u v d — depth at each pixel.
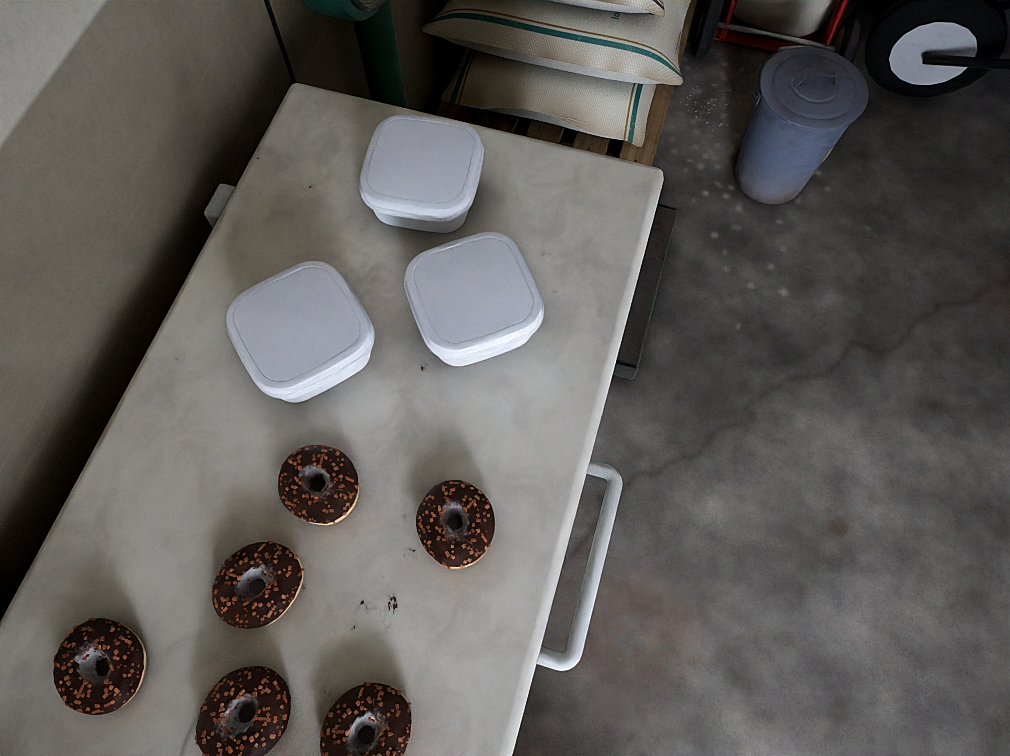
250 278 0.954
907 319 1.902
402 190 0.924
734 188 2.064
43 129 0.781
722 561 1.660
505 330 0.848
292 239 0.977
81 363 0.936
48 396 0.895
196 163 1.060
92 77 0.828
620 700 1.547
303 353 0.835
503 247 0.891
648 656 1.581
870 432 1.781
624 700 1.547
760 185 1.983
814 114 1.735
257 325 0.848
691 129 2.146
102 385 0.988
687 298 1.925
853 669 1.571
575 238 0.979
